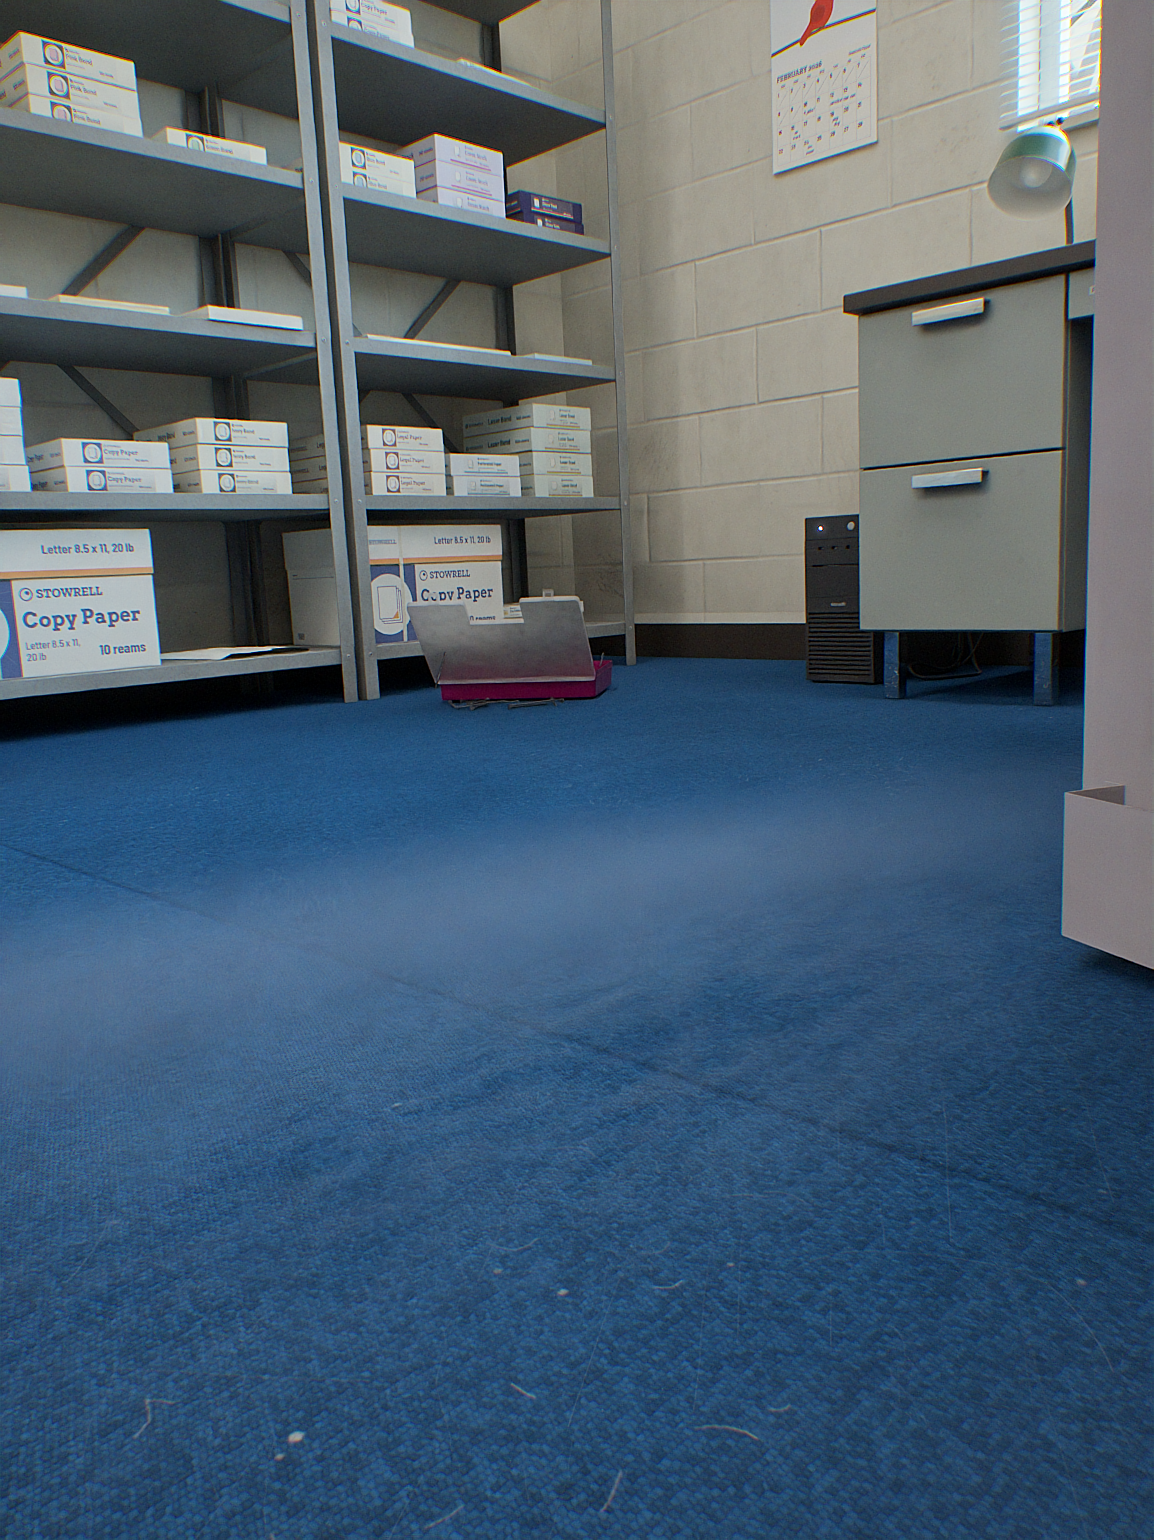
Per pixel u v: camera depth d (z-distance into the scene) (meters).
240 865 1.202
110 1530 0.360
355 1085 0.668
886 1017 0.729
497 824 1.339
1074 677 2.540
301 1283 0.482
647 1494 0.364
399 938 0.935
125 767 1.901
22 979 0.879
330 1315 0.460
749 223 3.198
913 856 1.111
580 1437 0.389
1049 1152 0.558
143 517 2.633
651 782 1.552
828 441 3.129
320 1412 0.407
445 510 2.938
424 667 3.456
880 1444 0.380
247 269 2.973
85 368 2.717
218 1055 0.719
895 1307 0.449
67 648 2.329
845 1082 0.642
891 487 2.201
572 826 1.310
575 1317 0.452
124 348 2.509
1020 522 2.042
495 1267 0.487
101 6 2.381
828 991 0.777
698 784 1.522
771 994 0.777
